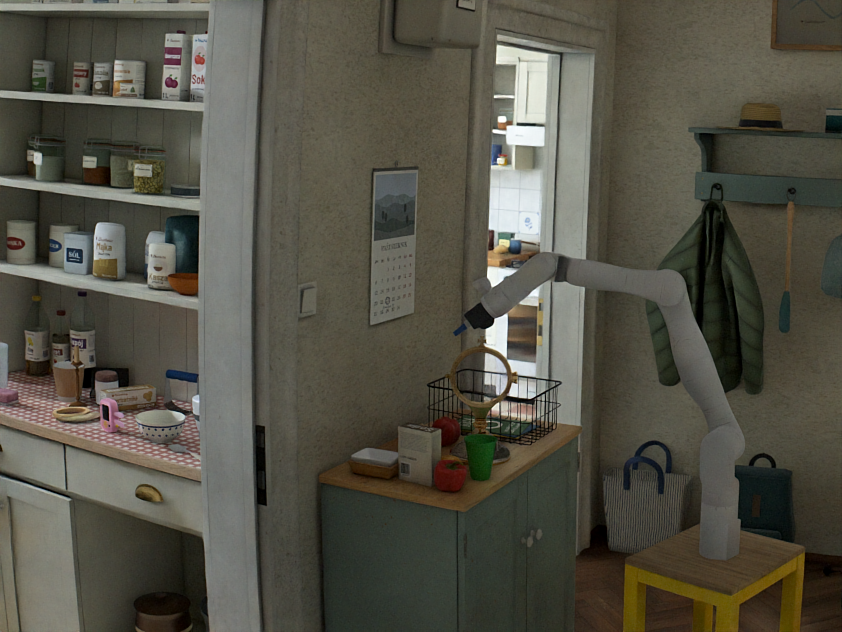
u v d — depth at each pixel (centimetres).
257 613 235.5
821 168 450.3
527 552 286.3
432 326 323.0
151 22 332.1
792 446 447.0
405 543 253.7
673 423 460.1
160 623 283.2
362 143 284.6
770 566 259.6
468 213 342.4
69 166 339.0
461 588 249.7
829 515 441.5
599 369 465.8
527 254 725.0
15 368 328.9
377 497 256.2
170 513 265.4
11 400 291.6
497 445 285.4
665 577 254.7
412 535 253.3
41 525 279.0
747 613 387.9
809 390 446.6
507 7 364.5
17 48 331.9
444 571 250.8
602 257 466.6
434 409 305.7
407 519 253.8
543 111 710.9
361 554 256.7
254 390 238.7
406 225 306.2
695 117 464.5
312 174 262.4
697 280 438.0
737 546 266.8
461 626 249.3
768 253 453.9
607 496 444.7
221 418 241.1
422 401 316.7
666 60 468.9
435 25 289.8
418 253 314.6
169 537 315.8
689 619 380.7
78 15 330.8
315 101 263.1
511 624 277.3
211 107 245.2
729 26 462.8
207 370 242.6
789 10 455.3
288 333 248.4
